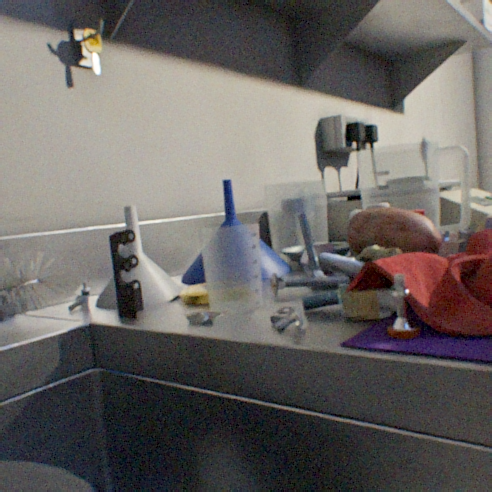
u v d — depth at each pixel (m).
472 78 2.058
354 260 0.493
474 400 0.240
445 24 1.082
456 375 0.243
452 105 1.818
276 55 0.914
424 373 0.253
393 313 0.350
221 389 0.343
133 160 0.647
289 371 0.305
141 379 0.396
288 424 0.311
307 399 0.300
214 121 0.775
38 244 0.527
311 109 1.012
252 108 0.854
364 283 0.350
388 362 0.264
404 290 0.289
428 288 0.340
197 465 0.369
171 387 0.375
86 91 0.592
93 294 0.580
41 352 0.393
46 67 0.552
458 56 1.894
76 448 0.416
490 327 0.271
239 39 0.828
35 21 0.542
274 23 0.911
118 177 0.628
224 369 0.339
